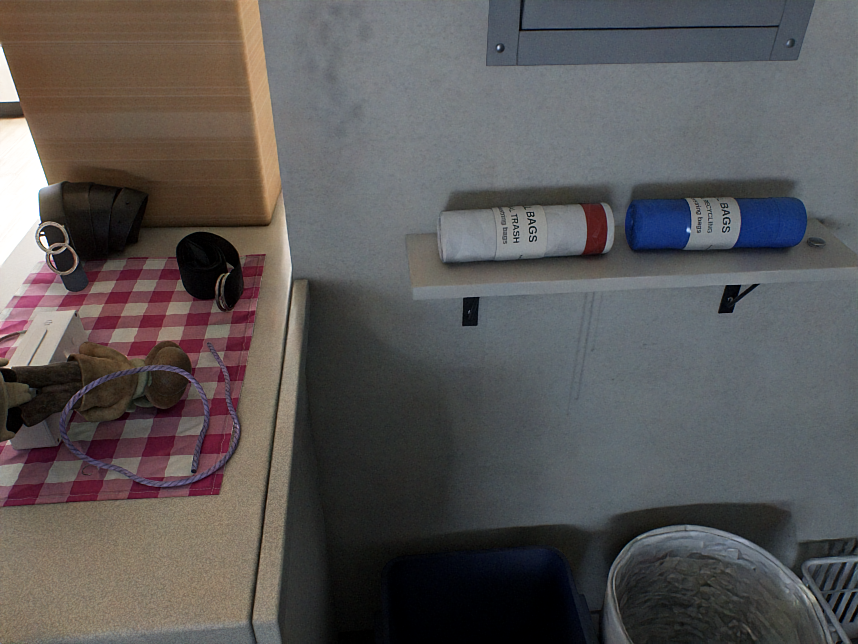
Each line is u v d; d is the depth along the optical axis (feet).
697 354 3.568
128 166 3.270
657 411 3.777
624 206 3.036
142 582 1.851
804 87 2.803
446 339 3.359
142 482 2.109
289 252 3.269
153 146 3.220
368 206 2.919
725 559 4.135
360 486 3.892
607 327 3.411
